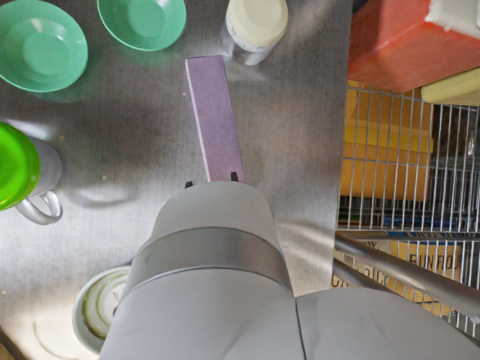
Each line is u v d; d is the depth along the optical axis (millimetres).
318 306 73
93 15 266
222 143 282
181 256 96
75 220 267
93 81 267
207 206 137
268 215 146
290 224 327
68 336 269
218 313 78
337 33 336
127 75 275
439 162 1005
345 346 57
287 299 94
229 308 80
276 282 100
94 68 267
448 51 403
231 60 303
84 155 267
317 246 338
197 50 293
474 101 592
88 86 266
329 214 341
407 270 277
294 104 324
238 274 91
